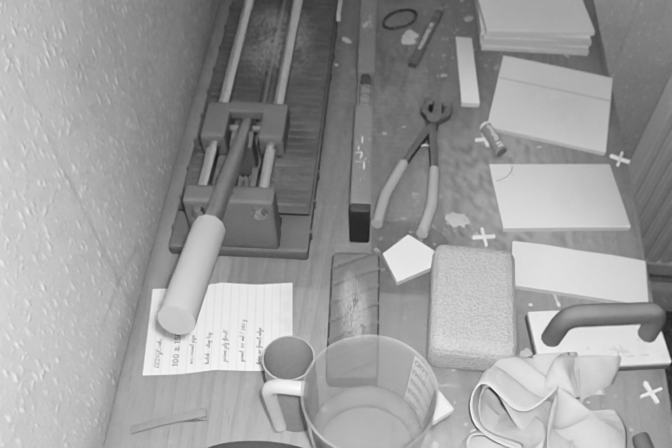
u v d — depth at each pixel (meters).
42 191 0.468
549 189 0.730
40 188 0.465
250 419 0.610
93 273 0.571
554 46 0.835
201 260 0.503
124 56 0.594
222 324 0.646
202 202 0.608
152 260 0.685
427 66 0.826
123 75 0.596
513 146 0.767
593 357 0.609
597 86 0.810
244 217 0.624
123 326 0.653
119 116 0.596
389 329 0.654
